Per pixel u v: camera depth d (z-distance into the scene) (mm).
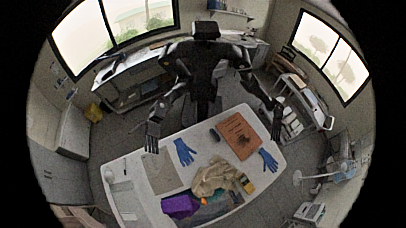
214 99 814
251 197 467
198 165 588
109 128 1467
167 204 429
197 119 1059
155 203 445
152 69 1747
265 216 785
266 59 2521
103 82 819
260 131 699
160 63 487
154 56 996
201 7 998
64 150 487
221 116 761
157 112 476
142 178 523
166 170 561
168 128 1503
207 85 683
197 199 476
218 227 783
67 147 565
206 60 470
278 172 532
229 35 1505
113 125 1502
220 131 690
